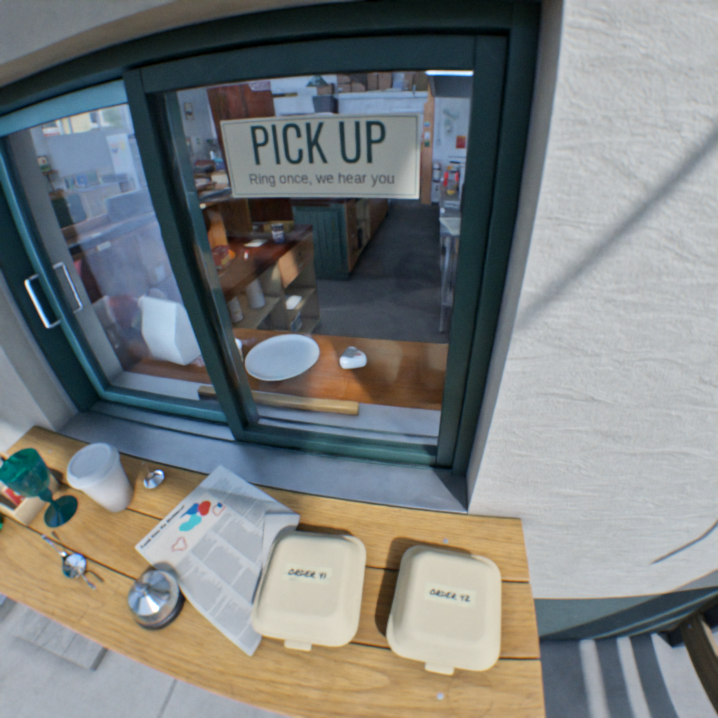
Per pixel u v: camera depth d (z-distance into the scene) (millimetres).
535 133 308
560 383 395
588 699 788
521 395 412
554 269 326
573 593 721
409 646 354
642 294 324
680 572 636
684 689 763
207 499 578
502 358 409
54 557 438
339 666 365
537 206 299
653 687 781
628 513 518
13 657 817
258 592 415
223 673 344
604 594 716
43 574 409
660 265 306
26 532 464
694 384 369
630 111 247
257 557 493
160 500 568
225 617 409
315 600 386
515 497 524
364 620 419
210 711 776
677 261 301
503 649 378
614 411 406
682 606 764
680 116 240
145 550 482
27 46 269
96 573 433
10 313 576
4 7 250
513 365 391
